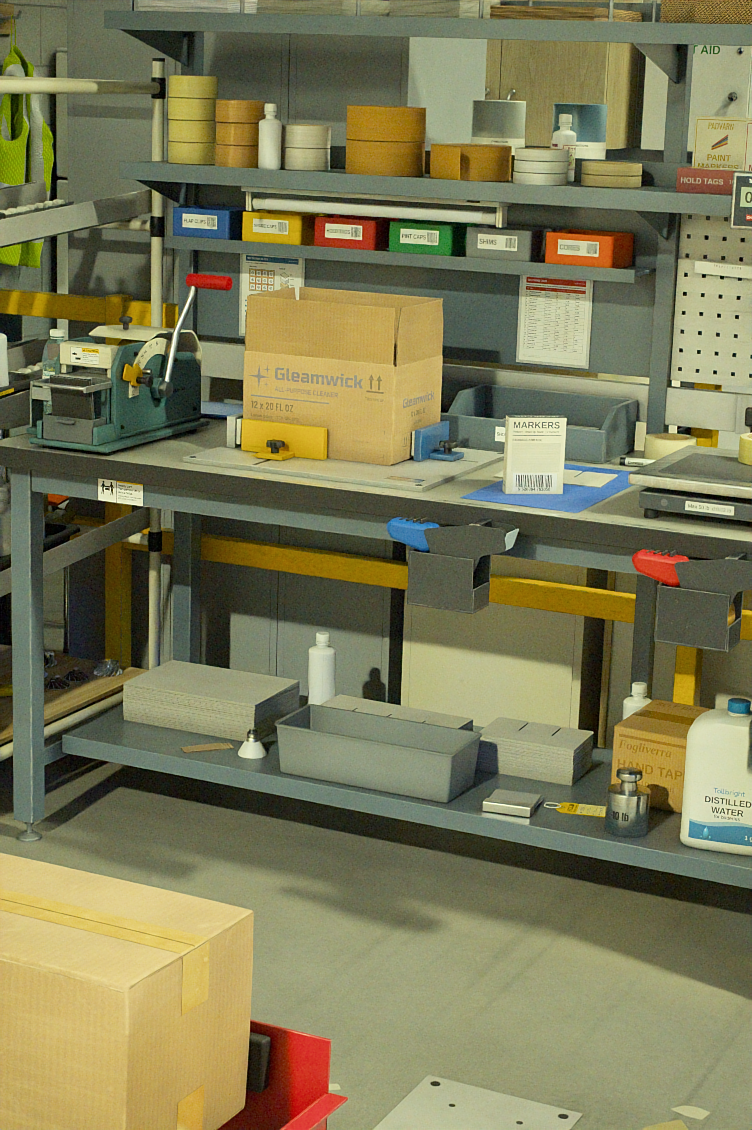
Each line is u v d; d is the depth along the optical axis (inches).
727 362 173.61
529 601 188.73
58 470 167.97
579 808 167.23
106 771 197.94
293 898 169.34
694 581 143.25
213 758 176.51
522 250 173.57
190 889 170.49
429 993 152.81
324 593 202.30
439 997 152.20
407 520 152.54
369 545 199.11
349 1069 140.86
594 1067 142.28
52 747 180.50
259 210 186.97
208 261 193.11
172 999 74.28
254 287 191.41
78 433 166.97
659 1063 143.16
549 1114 135.35
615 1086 139.71
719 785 157.65
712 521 150.22
